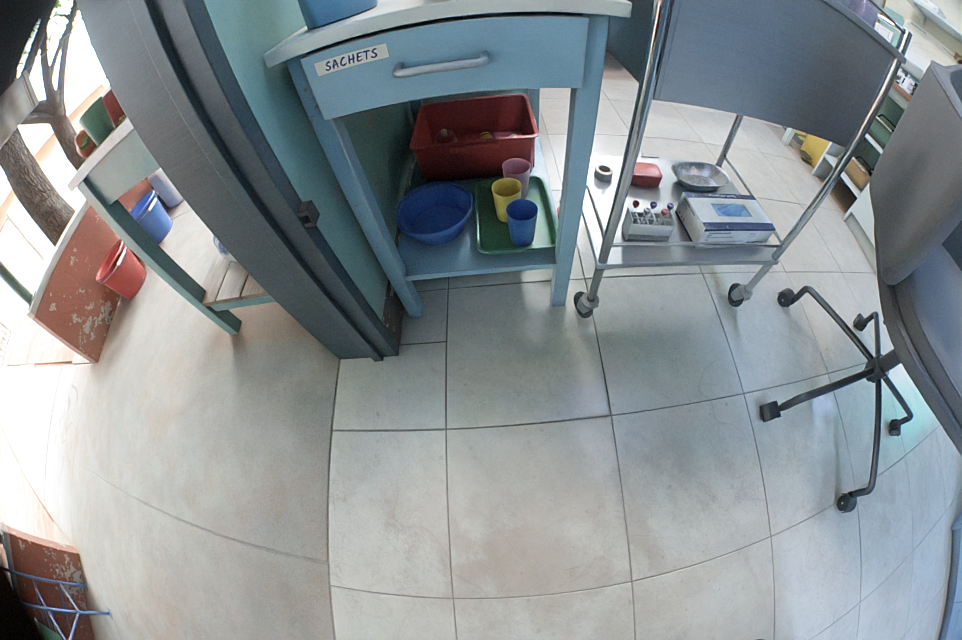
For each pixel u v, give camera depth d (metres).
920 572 0.342
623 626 0.540
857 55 0.211
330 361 0.871
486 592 0.598
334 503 0.690
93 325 0.858
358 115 0.617
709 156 1.298
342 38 0.282
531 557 0.635
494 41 0.323
